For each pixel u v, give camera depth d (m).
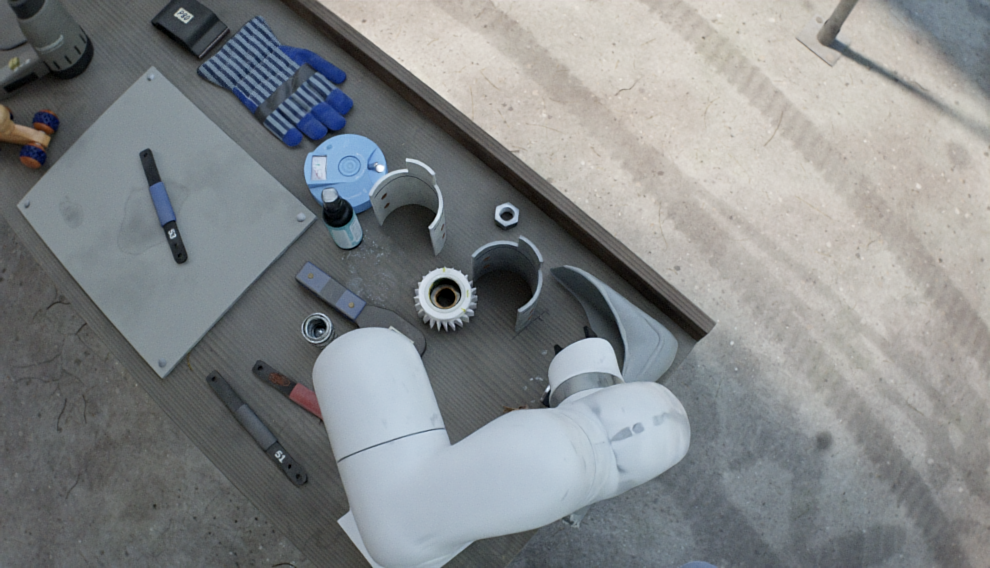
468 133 1.043
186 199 1.056
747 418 1.784
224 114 1.101
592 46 2.029
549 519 0.494
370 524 0.507
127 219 1.048
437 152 1.089
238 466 0.973
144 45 1.132
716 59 2.029
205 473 1.726
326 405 0.533
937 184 1.953
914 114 2.008
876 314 1.855
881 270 1.885
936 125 2.002
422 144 1.092
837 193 1.936
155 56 1.127
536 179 1.027
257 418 0.980
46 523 1.679
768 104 1.998
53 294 1.827
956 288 1.877
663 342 0.974
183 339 1.005
